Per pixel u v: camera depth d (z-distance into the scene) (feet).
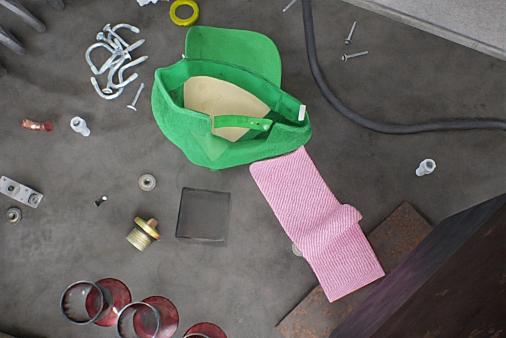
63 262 2.942
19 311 2.877
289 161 3.067
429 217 2.999
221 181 3.054
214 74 2.993
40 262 2.942
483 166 3.072
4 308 2.881
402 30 3.289
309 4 2.789
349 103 3.170
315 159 3.085
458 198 3.026
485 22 3.092
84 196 3.034
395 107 3.163
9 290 2.905
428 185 3.045
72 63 3.239
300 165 3.060
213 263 2.938
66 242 2.969
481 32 3.191
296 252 2.918
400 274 2.032
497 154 3.090
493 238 0.867
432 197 3.028
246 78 3.023
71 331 2.851
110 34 3.261
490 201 1.824
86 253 2.954
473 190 3.037
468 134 3.121
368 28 3.293
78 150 3.102
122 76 3.217
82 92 3.192
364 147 3.102
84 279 2.918
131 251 2.956
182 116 2.625
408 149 3.099
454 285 0.819
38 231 2.985
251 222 2.995
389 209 3.011
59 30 3.294
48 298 2.894
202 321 2.862
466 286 0.765
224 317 2.867
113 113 3.158
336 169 3.070
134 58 3.246
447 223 2.145
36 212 3.011
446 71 3.220
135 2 3.341
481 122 3.077
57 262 2.942
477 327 0.602
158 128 3.134
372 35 3.281
